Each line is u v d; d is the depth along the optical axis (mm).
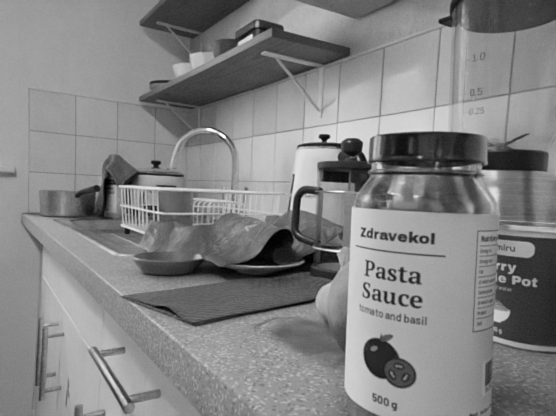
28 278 1808
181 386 375
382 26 1079
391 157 245
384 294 239
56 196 1635
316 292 573
